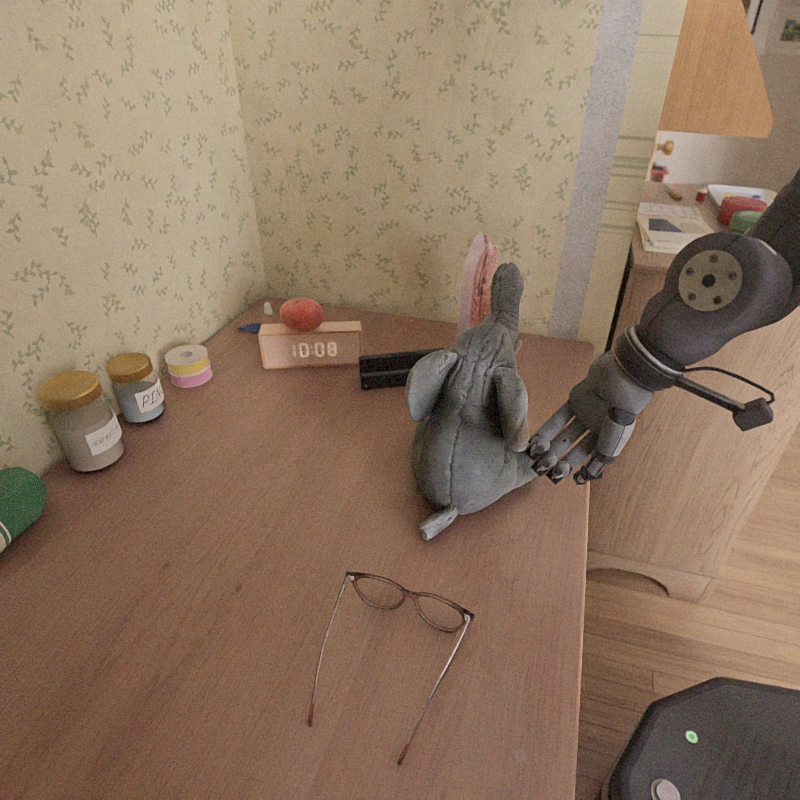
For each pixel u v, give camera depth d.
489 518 0.693
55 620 0.566
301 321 0.908
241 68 1.019
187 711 0.493
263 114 1.056
